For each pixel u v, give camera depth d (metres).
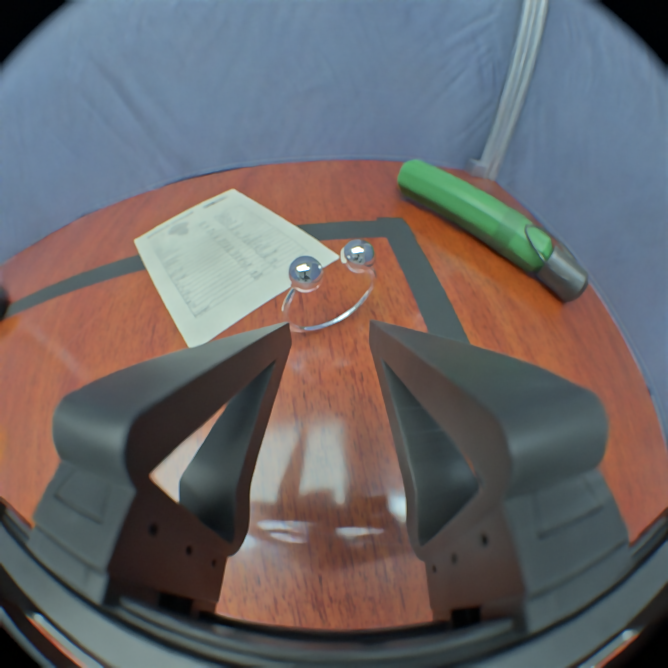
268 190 0.295
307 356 0.173
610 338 0.195
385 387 0.078
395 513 0.124
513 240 0.211
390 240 0.242
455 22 0.149
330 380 0.165
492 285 0.219
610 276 0.208
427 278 0.216
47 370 0.154
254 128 0.292
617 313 0.205
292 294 0.139
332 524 0.121
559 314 0.206
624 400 0.155
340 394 0.160
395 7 0.141
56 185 0.232
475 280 0.220
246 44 0.176
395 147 0.352
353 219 0.260
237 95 0.242
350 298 0.201
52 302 0.197
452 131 0.320
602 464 0.127
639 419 0.143
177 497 0.121
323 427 0.149
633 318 0.181
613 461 0.127
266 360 0.074
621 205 0.161
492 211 0.213
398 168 0.353
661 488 0.098
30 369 0.151
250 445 0.063
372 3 0.137
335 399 0.159
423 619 0.088
